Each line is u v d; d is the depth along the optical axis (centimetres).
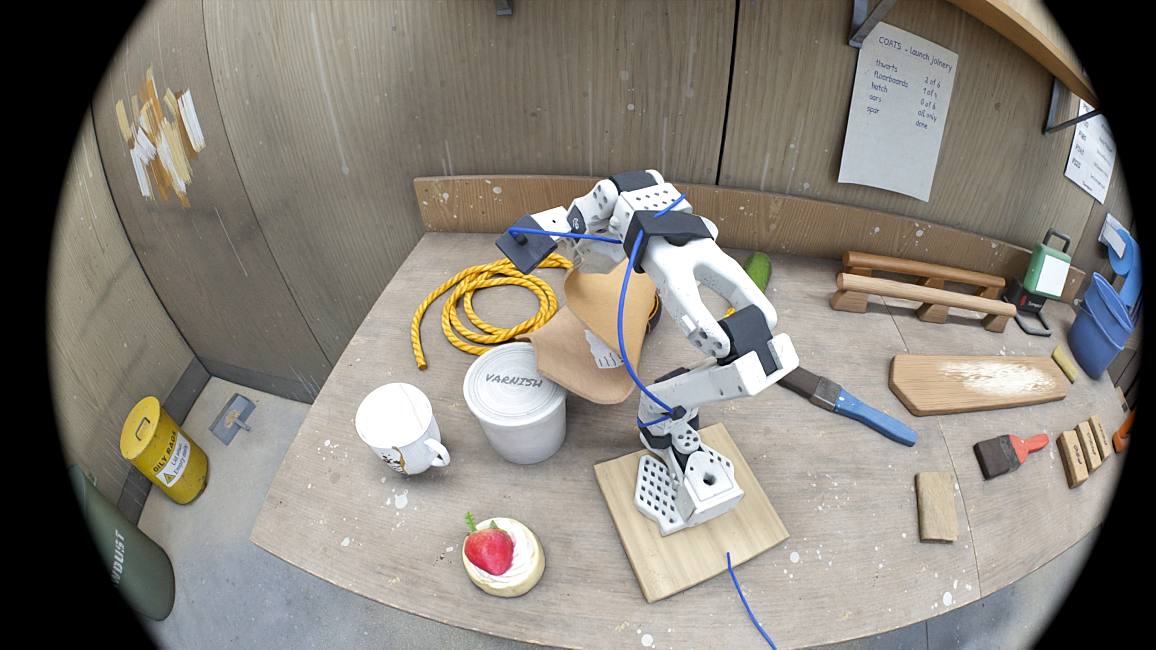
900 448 44.1
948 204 62.7
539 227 32.5
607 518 40.7
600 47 56.6
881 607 29.9
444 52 58.4
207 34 49.0
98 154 64.4
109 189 79.5
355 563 35.0
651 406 35.4
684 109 62.1
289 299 105.4
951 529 33.4
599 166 71.1
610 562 37.1
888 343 58.0
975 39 39.1
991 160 53.4
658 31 53.7
